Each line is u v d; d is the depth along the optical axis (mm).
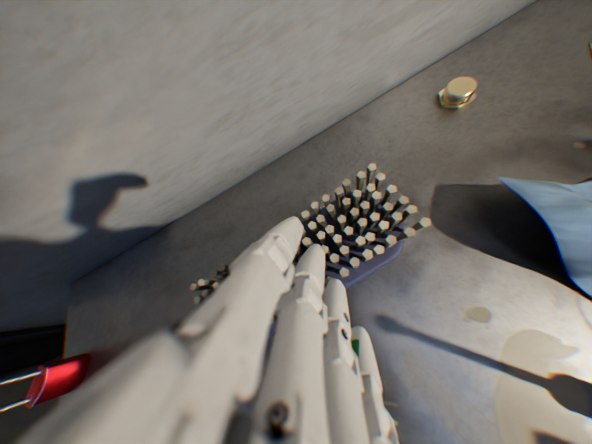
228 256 231
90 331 263
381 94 234
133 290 262
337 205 141
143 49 125
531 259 146
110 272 287
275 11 134
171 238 269
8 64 109
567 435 117
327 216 143
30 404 206
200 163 215
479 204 167
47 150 150
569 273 128
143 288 257
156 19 117
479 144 182
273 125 210
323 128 243
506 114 182
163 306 238
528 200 128
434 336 150
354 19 157
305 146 245
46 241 222
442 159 188
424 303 158
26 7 97
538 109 175
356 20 158
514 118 179
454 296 153
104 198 204
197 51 136
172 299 237
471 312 147
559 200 121
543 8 202
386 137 213
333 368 53
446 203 175
